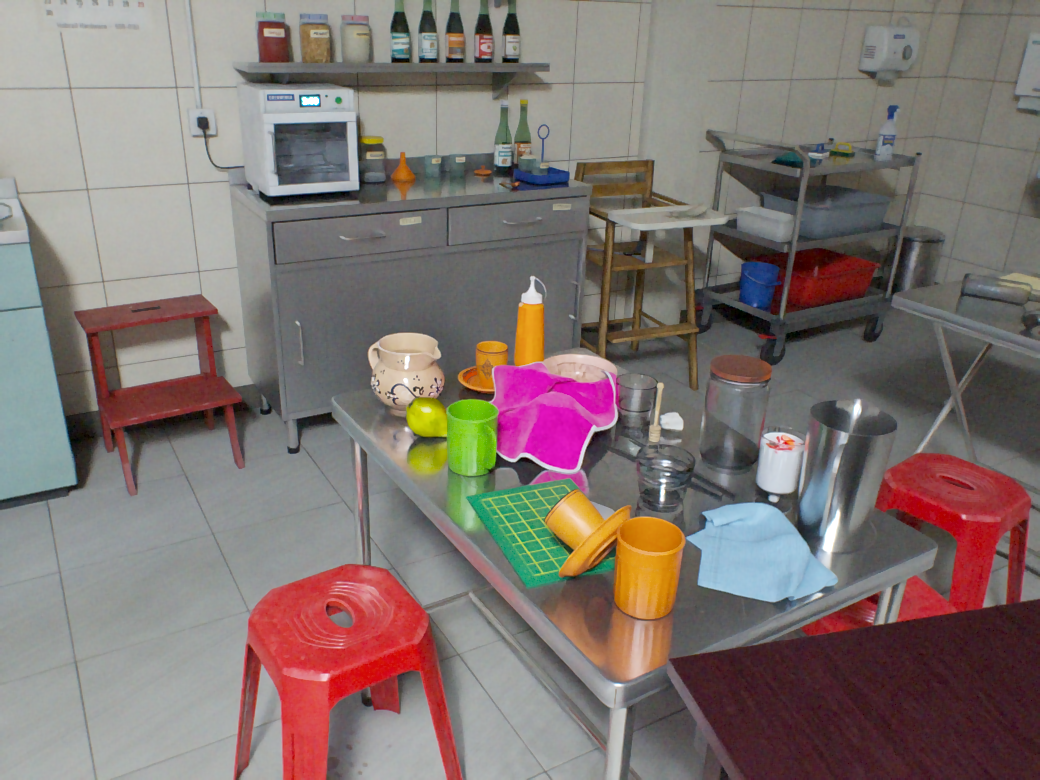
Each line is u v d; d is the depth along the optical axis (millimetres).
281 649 1457
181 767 1788
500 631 1891
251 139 2817
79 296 2886
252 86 2755
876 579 1200
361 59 2914
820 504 1219
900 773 739
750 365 1411
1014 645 895
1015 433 3367
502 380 1607
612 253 3318
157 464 2923
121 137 2777
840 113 4337
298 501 2738
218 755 1818
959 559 1955
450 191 3008
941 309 2296
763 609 1116
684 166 3887
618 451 1494
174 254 2987
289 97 2693
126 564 2410
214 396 2837
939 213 4798
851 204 3887
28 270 2384
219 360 3204
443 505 1320
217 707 1939
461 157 3371
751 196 4241
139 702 1946
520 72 3386
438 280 3040
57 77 2634
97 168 2775
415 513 2696
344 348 2954
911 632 908
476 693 2003
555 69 3457
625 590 1085
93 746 1831
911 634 905
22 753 1809
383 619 1540
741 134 4064
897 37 4143
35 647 2099
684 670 843
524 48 3357
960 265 4746
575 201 3184
